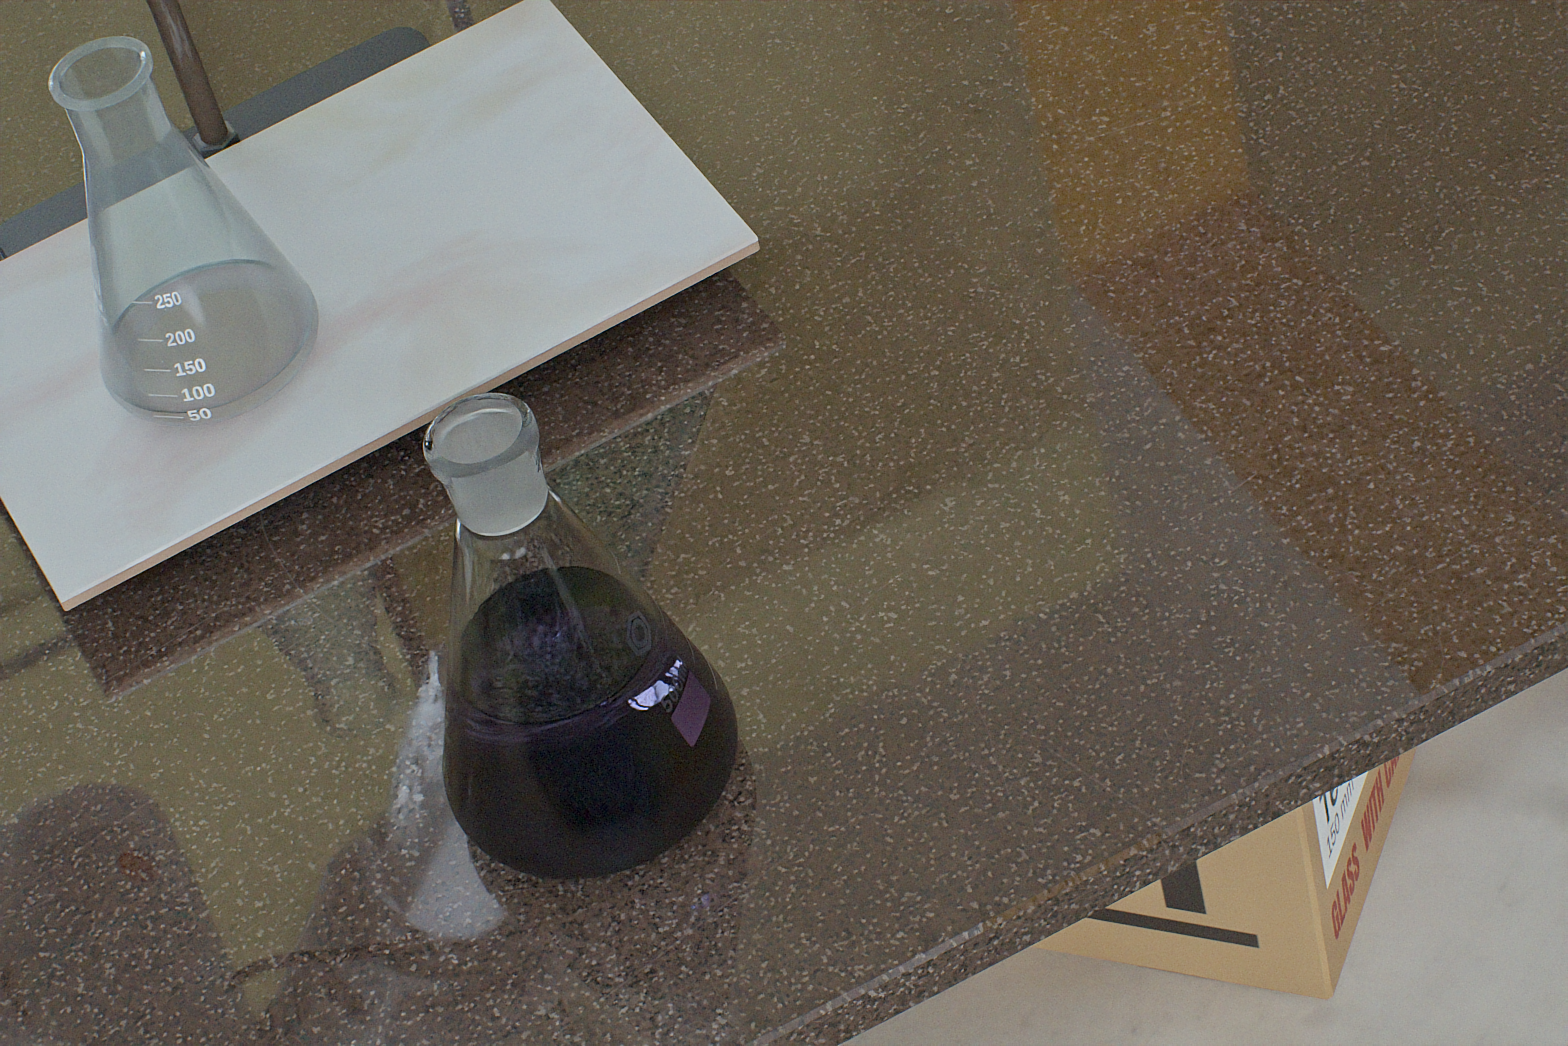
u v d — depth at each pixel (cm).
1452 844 166.1
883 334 151.8
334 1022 133.6
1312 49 158.4
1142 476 143.8
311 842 139.5
